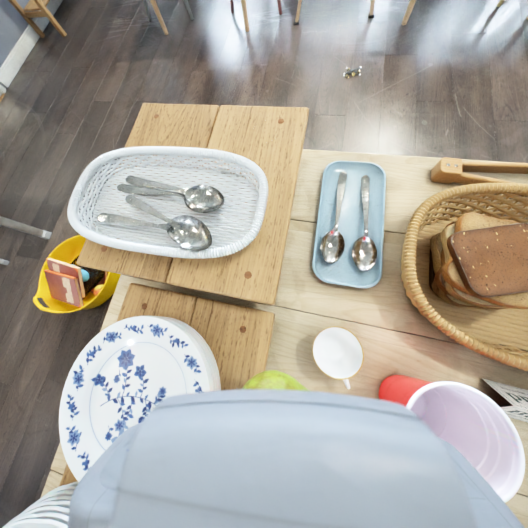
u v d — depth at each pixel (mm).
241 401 52
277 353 361
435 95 1350
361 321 356
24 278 1414
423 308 291
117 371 287
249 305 389
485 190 324
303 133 346
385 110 1372
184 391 268
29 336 1293
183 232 294
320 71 1539
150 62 1838
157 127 395
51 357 1237
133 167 373
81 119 1764
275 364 357
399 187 410
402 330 344
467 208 358
